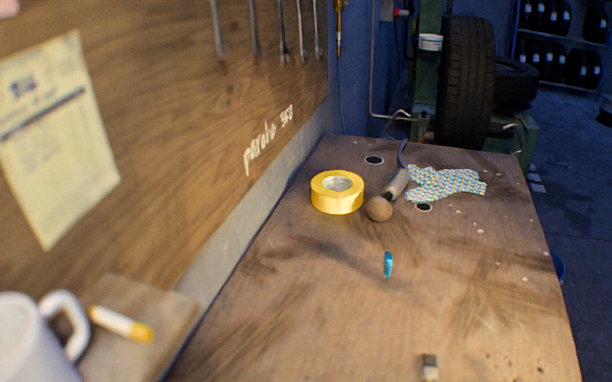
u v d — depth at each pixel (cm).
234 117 64.0
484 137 126.5
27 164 27.1
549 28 428.0
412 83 488.0
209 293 67.7
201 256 63.5
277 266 75.9
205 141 56.1
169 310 33.8
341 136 129.8
